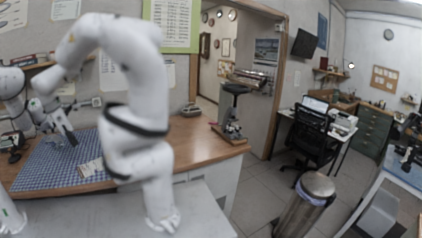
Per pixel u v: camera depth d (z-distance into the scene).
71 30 0.260
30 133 0.782
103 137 0.283
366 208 0.864
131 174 0.343
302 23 1.703
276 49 1.726
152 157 0.374
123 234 0.420
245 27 2.098
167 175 0.402
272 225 1.224
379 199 0.775
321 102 1.679
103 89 0.992
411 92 1.439
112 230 0.424
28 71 0.673
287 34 1.618
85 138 0.861
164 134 0.357
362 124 2.189
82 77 0.894
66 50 0.281
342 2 1.964
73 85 0.877
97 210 0.486
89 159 0.682
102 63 0.933
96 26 0.272
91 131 0.952
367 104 2.084
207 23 4.393
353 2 1.772
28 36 0.599
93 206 0.498
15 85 0.301
